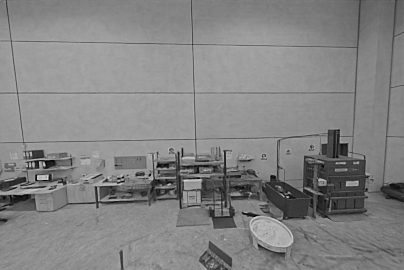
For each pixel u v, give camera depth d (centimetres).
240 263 188.5
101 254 205.8
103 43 368.9
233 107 400.1
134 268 183.9
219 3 377.9
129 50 373.7
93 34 366.0
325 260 190.9
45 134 377.0
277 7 387.1
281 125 411.8
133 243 225.3
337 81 411.7
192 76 387.6
